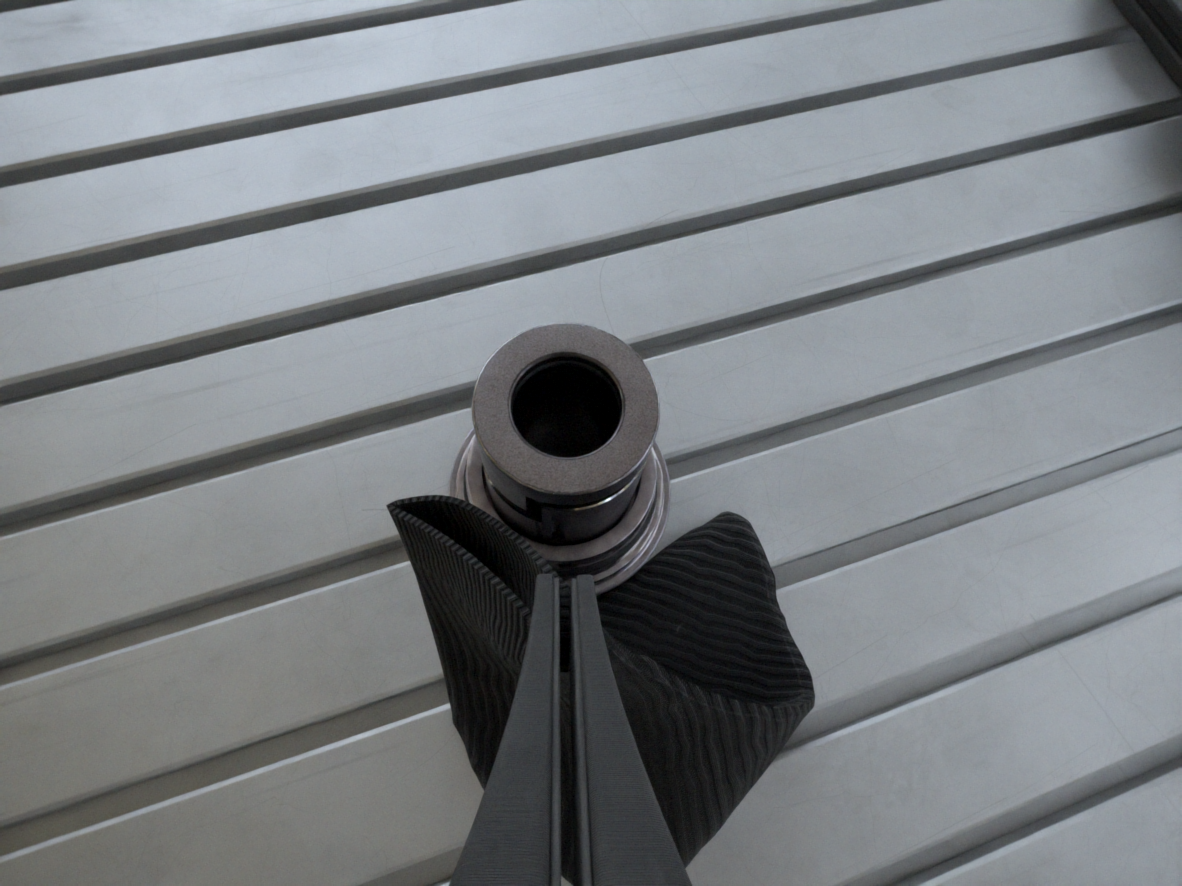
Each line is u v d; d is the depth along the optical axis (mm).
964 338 294
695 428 272
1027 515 269
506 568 188
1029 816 244
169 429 258
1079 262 312
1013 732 241
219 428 259
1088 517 270
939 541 263
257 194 295
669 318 288
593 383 193
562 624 145
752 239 304
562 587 153
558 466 172
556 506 183
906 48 350
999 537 265
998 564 261
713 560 240
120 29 320
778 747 209
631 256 297
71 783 217
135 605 236
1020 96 344
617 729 108
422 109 316
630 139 323
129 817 215
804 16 356
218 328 273
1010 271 307
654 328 286
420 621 241
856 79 340
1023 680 248
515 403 186
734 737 195
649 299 290
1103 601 272
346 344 274
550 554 212
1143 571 264
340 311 286
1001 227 315
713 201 309
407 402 269
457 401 282
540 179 307
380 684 233
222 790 219
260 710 228
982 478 273
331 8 333
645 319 287
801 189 316
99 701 225
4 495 246
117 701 226
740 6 352
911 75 346
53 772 218
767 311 299
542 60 331
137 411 259
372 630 239
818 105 344
